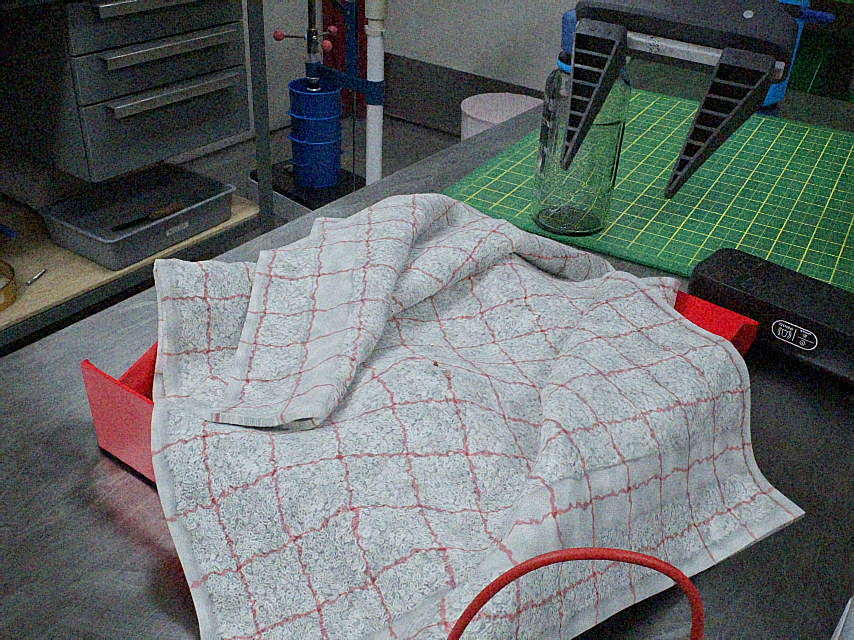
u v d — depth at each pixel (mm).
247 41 3125
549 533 328
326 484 360
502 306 537
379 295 491
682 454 418
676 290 574
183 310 478
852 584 411
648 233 723
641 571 384
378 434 387
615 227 729
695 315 574
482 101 2809
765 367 565
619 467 378
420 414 402
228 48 2041
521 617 309
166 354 473
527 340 514
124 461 453
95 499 434
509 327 525
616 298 507
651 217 750
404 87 3514
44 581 389
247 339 472
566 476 347
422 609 322
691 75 1153
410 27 3376
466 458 391
